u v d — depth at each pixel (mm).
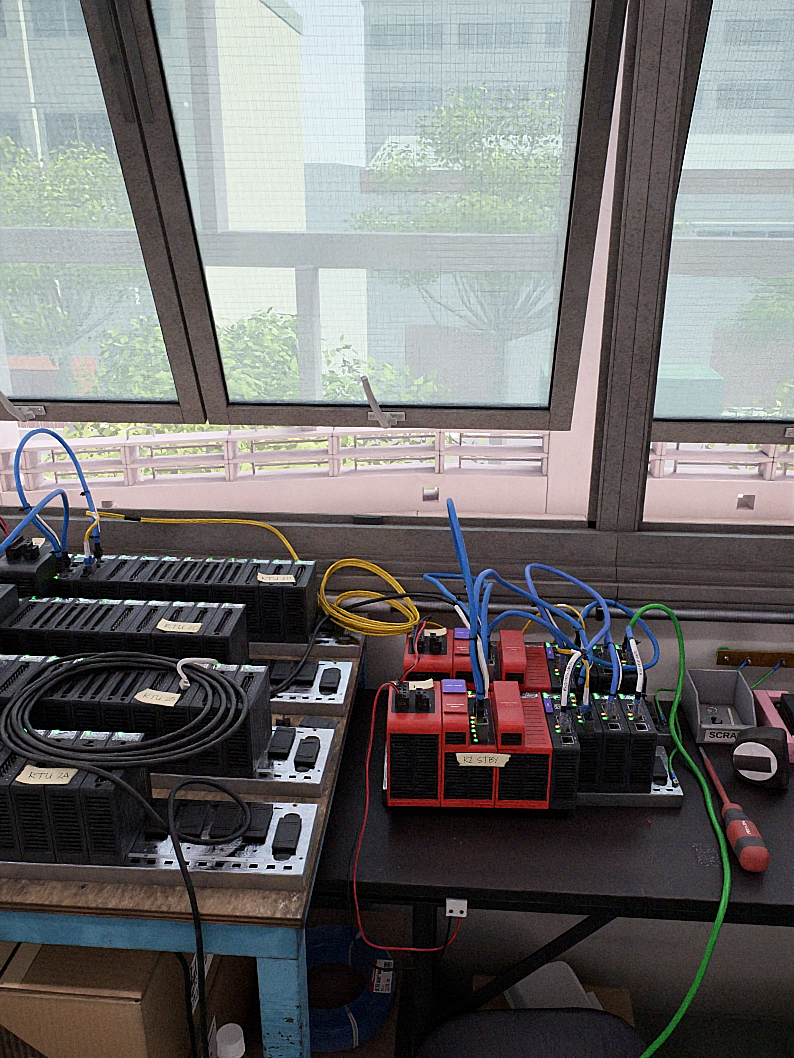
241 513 1452
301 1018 876
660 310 1290
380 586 1395
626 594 1368
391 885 1015
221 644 1112
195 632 1116
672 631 1391
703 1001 1651
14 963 931
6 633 1130
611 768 1176
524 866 1037
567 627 1402
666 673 1417
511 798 1099
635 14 1162
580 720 1125
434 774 1090
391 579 1383
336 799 1149
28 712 943
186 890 857
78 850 859
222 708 945
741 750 1165
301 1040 884
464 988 1684
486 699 1170
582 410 2667
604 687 1232
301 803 946
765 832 1090
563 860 1046
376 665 1452
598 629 1399
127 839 869
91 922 849
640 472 1355
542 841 1076
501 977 1154
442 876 1022
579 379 2635
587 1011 1143
